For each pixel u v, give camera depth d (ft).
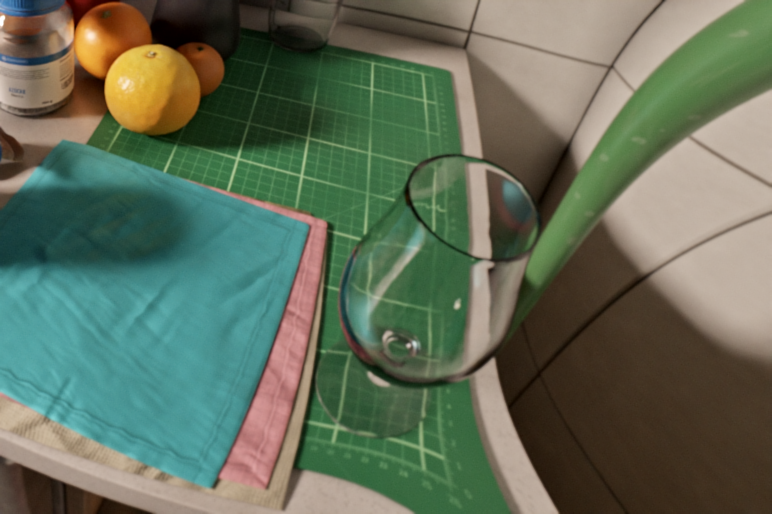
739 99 0.970
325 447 0.938
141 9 2.341
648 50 1.725
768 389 1.415
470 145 1.642
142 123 1.571
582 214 1.152
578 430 1.751
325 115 1.758
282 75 1.936
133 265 1.288
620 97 1.788
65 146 1.631
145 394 1.044
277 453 0.934
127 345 1.130
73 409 1.023
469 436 0.932
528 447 1.926
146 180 1.506
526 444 1.934
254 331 1.151
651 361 1.568
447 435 0.932
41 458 0.977
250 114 1.760
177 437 0.972
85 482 0.966
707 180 1.500
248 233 1.363
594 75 1.897
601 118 1.862
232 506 0.866
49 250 1.321
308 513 0.846
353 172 1.552
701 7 1.631
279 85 1.888
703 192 1.502
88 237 1.352
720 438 1.483
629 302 1.615
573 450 1.772
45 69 1.663
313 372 1.080
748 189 1.443
